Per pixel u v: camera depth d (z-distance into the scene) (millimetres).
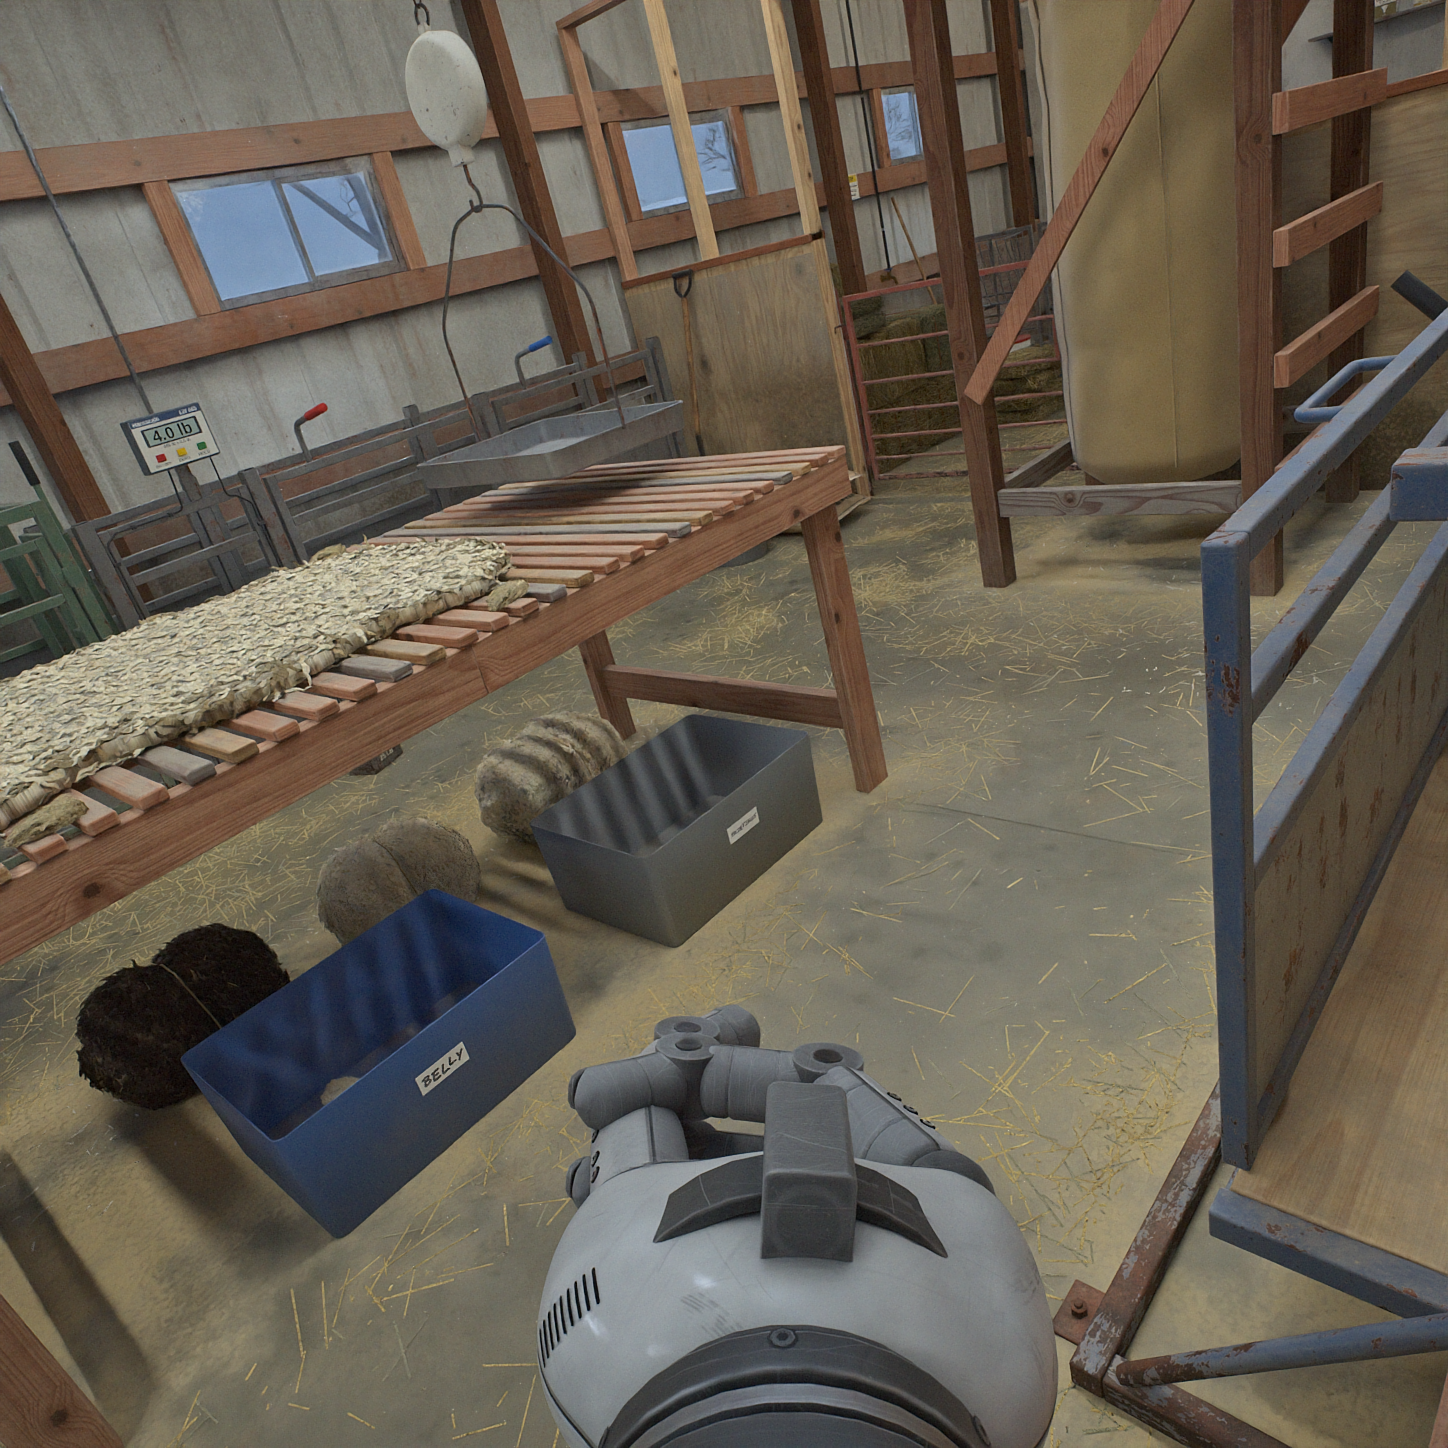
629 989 2092
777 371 5055
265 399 4255
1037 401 5820
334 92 4283
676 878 2137
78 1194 1927
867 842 2372
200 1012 2069
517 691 3859
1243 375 2808
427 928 2167
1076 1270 1338
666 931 2161
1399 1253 1021
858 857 2325
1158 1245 1300
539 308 5158
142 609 3274
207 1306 1620
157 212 3810
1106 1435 1157
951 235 3145
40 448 3608
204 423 3298
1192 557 3468
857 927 2097
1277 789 1064
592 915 2345
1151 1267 1276
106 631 3199
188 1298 1643
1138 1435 1150
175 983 2083
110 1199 1894
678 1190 181
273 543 3543
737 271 4926
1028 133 8332
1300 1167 1128
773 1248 159
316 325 4293
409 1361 1449
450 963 2217
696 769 2703
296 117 4186
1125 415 3242
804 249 4637
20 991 2688
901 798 2510
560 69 5060
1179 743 2433
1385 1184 1087
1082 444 3446
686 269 5079
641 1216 178
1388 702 1381
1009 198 8250
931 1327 154
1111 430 3317
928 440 5866
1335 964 1302
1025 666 3010
